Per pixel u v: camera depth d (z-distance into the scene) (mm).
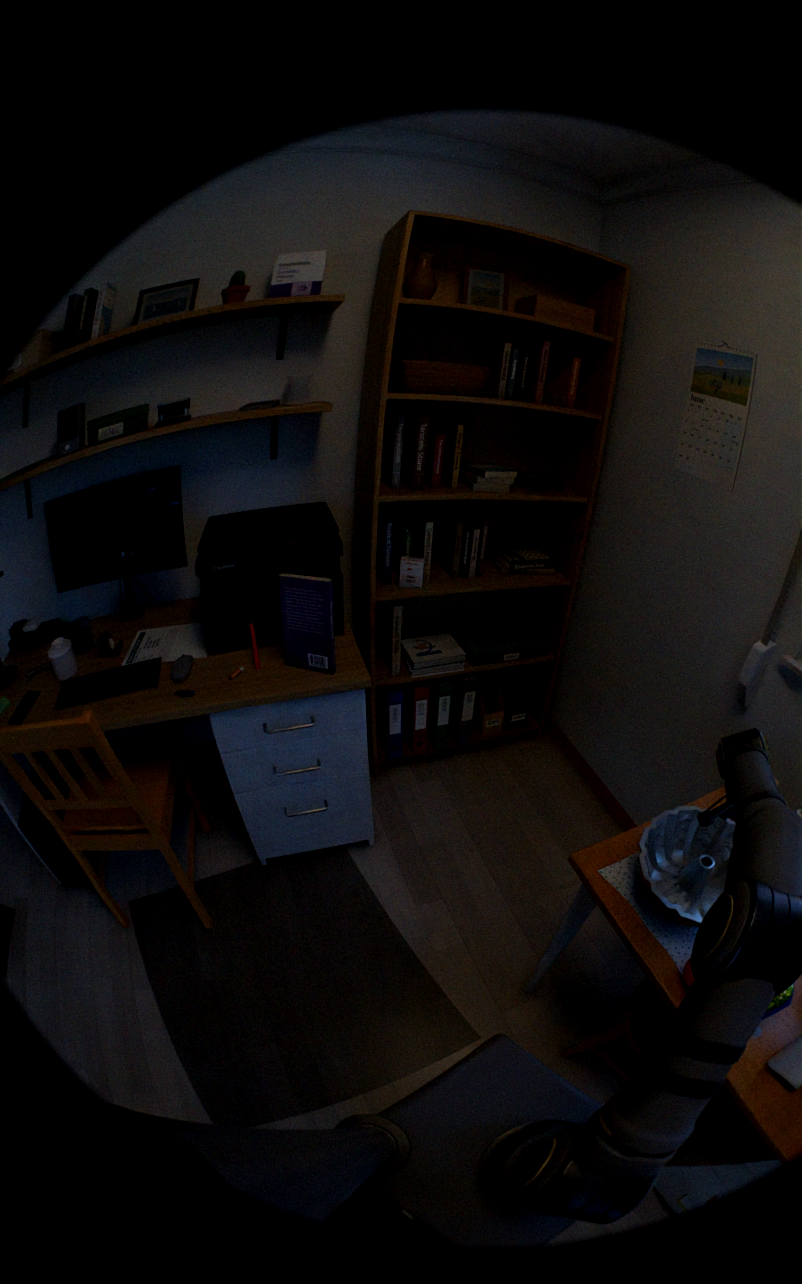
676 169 633
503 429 1571
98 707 919
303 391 1148
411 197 877
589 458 1515
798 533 958
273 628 1211
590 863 804
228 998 1011
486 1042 451
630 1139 187
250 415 1028
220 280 842
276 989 1089
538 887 1553
